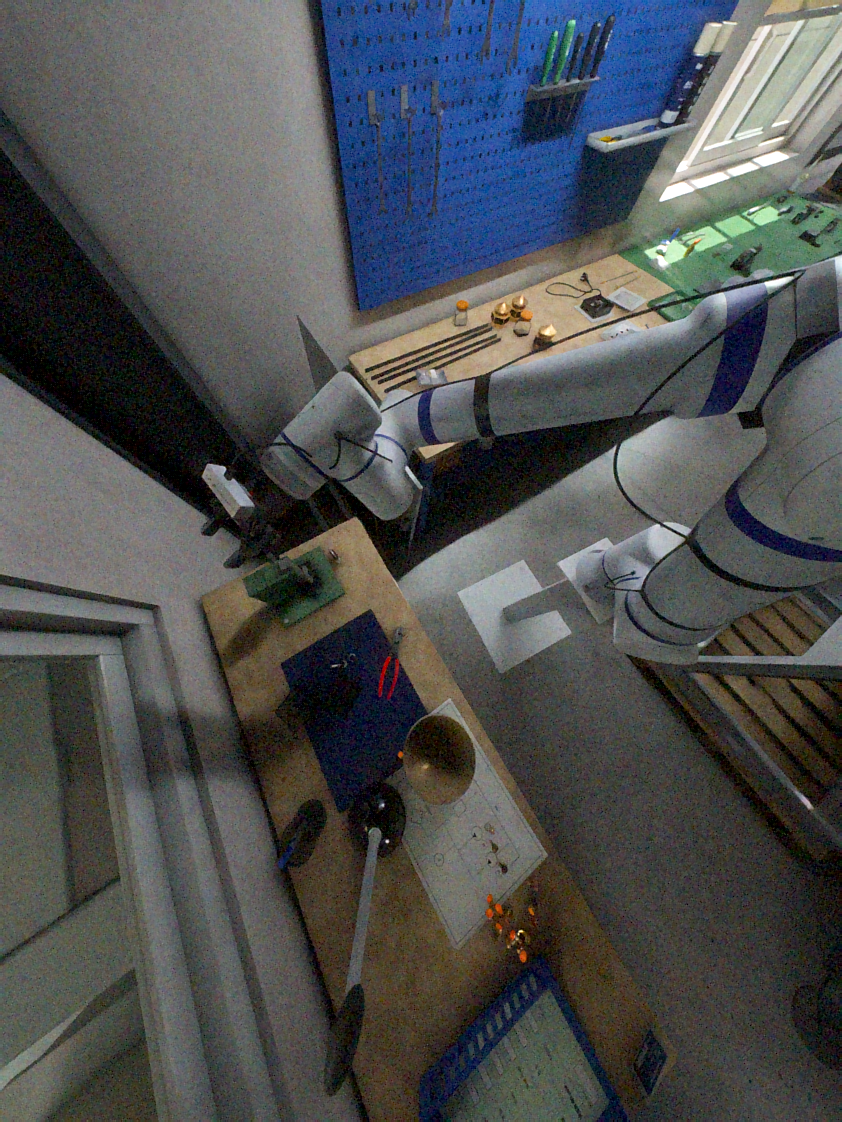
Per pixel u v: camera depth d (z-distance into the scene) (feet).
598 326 1.080
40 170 1.980
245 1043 1.496
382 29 2.355
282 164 2.686
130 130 2.171
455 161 3.345
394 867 2.211
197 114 2.263
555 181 4.050
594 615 2.950
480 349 4.596
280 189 2.803
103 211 2.384
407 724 2.575
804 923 4.077
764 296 0.859
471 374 4.391
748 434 7.669
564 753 4.825
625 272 5.587
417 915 2.112
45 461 2.141
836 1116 3.442
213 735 2.289
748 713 4.798
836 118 6.200
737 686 4.909
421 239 3.736
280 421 4.873
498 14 2.609
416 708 2.625
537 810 4.526
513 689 5.192
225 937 1.669
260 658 2.779
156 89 2.101
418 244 3.834
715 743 4.609
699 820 4.507
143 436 3.473
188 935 1.609
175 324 3.182
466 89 2.877
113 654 2.091
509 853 2.252
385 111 2.711
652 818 4.508
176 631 2.509
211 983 1.541
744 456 7.374
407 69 2.584
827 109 6.061
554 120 3.474
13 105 1.895
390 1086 1.813
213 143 2.404
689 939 4.000
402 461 1.725
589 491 6.886
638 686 5.241
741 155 6.137
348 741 2.518
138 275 2.760
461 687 5.193
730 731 4.403
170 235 2.670
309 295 3.637
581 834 4.421
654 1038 1.864
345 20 2.237
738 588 1.191
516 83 3.036
